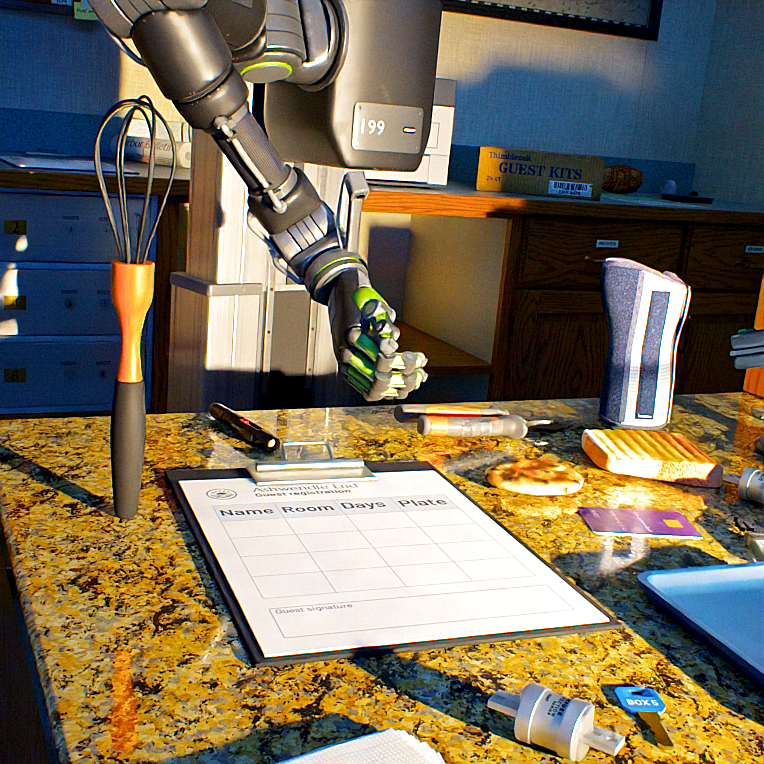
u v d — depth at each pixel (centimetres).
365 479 85.7
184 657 56.8
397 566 69.8
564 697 50.9
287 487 82.7
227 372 140.4
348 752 48.1
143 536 72.1
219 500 78.7
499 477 87.3
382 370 96.5
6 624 85.4
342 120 121.4
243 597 63.4
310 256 106.1
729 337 273.4
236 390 142.0
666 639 63.8
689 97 318.5
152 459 87.9
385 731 50.1
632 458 92.5
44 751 63.3
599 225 247.1
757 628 65.7
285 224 106.5
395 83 123.9
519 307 243.6
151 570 67.0
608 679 58.4
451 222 267.6
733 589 71.1
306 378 148.6
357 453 94.2
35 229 197.3
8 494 77.5
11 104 240.9
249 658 57.3
